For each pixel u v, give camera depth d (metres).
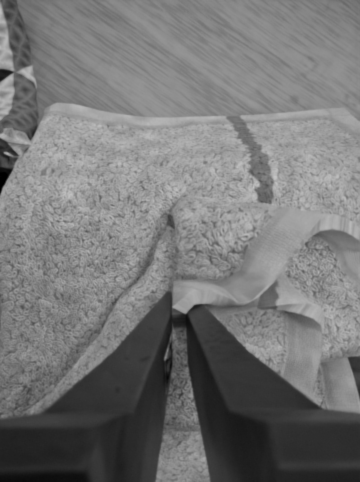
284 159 0.143
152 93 0.192
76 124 0.167
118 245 0.148
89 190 0.147
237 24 0.192
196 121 0.184
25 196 0.143
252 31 0.192
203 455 0.160
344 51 0.194
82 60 0.190
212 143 0.159
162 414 0.102
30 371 0.149
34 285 0.146
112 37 0.190
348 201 0.140
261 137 0.162
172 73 0.192
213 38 0.192
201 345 0.091
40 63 0.190
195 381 0.105
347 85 0.195
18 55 0.175
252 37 0.193
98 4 0.190
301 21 0.193
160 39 0.191
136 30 0.191
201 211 0.118
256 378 0.078
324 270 0.130
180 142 0.165
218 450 0.082
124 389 0.076
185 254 0.120
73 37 0.190
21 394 0.149
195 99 0.193
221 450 0.079
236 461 0.067
